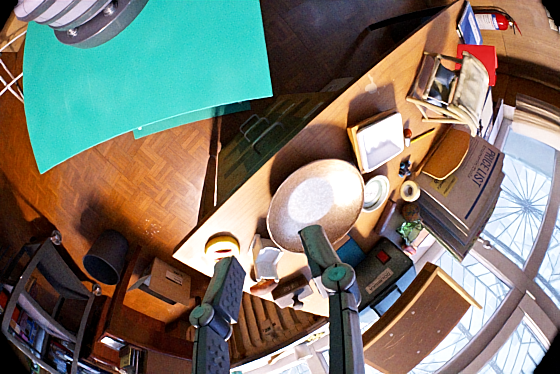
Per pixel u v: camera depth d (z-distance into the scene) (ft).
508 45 1.412
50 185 2.122
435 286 1.179
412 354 1.040
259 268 1.109
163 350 1.928
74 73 0.520
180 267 3.949
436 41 1.020
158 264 3.529
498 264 1.374
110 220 2.972
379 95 1.078
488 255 1.601
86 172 2.458
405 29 2.668
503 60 1.908
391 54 0.978
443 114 1.026
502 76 2.218
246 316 3.919
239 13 0.723
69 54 0.448
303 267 1.513
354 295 0.176
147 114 0.796
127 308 3.912
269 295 1.556
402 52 0.991
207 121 2.954
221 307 0.210
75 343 1.403
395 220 1.692
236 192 1.057
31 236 2.036
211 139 3.095
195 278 4.217
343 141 1.134
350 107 1.054
